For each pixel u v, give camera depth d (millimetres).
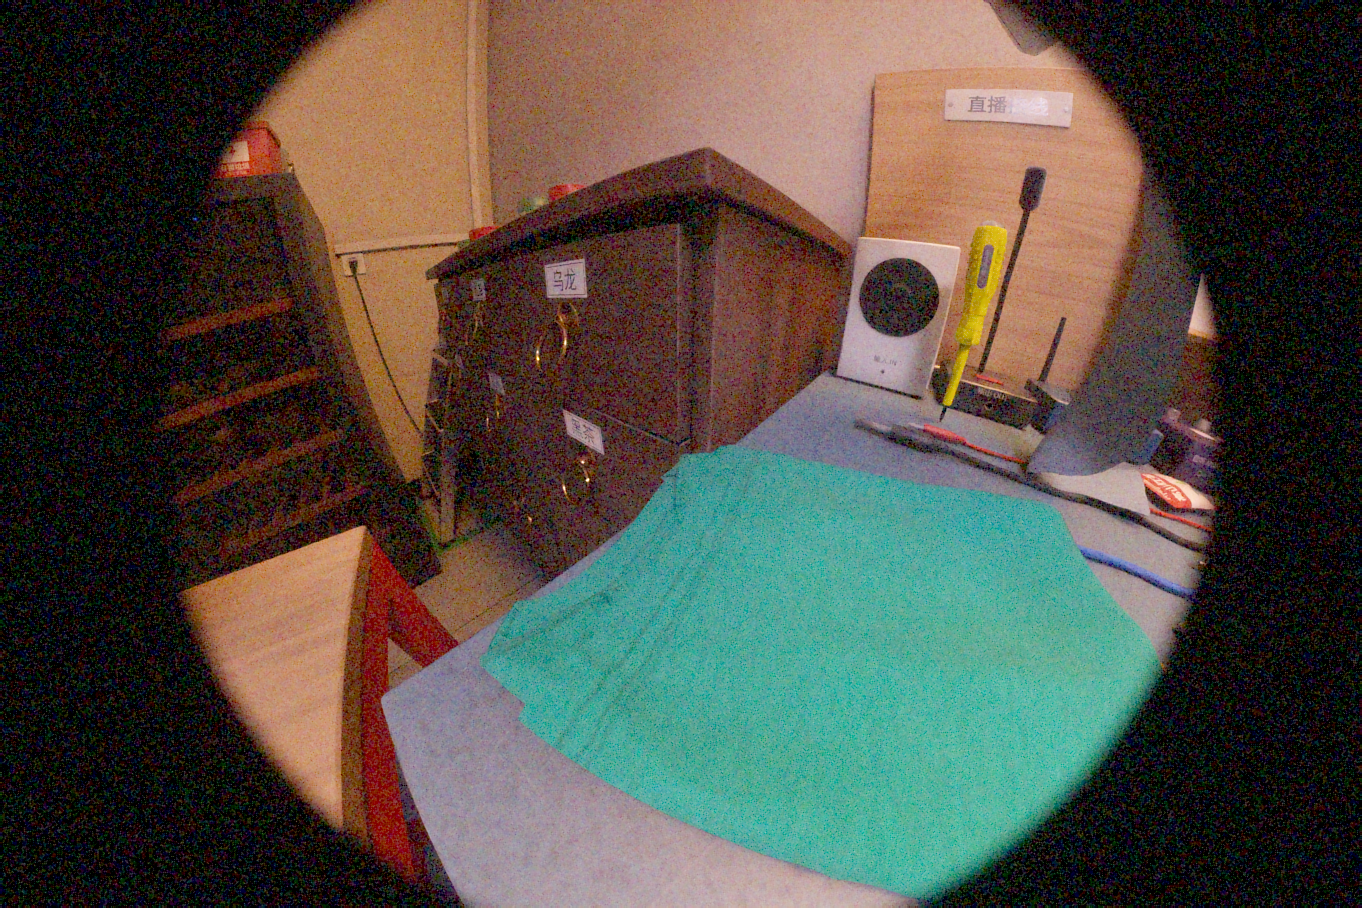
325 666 78
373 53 518
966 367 319
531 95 744
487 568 946
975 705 52
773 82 387
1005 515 111
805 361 406
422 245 987
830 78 336
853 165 385
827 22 289
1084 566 77
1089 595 67
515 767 53
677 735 58
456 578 888
